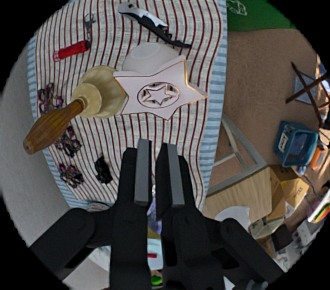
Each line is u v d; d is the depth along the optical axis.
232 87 1.051
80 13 0.142
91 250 0.050
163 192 0.070
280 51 0.860
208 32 0.173
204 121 0.241
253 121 1.184
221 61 0.197
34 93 0.201
